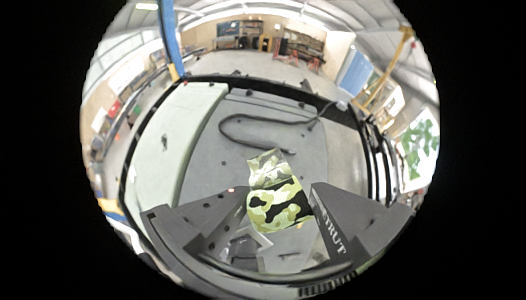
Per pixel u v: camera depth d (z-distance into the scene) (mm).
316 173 305
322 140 404
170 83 1710
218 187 250
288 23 2450
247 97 537
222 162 313
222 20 2475
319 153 361
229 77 633
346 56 1537
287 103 537
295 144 381
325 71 3119
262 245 106
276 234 149
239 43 3351
